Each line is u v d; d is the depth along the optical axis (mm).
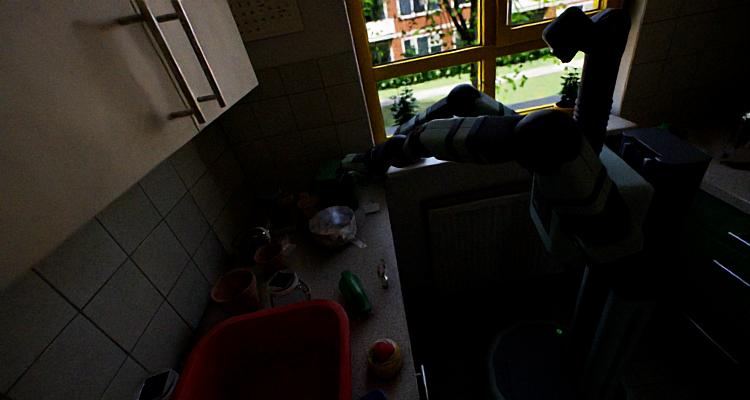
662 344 1471
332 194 1192
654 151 655
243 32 1083
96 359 596
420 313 1839
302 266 1032
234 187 1257
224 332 690
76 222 301
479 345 1619
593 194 445
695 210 1126
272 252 1038
